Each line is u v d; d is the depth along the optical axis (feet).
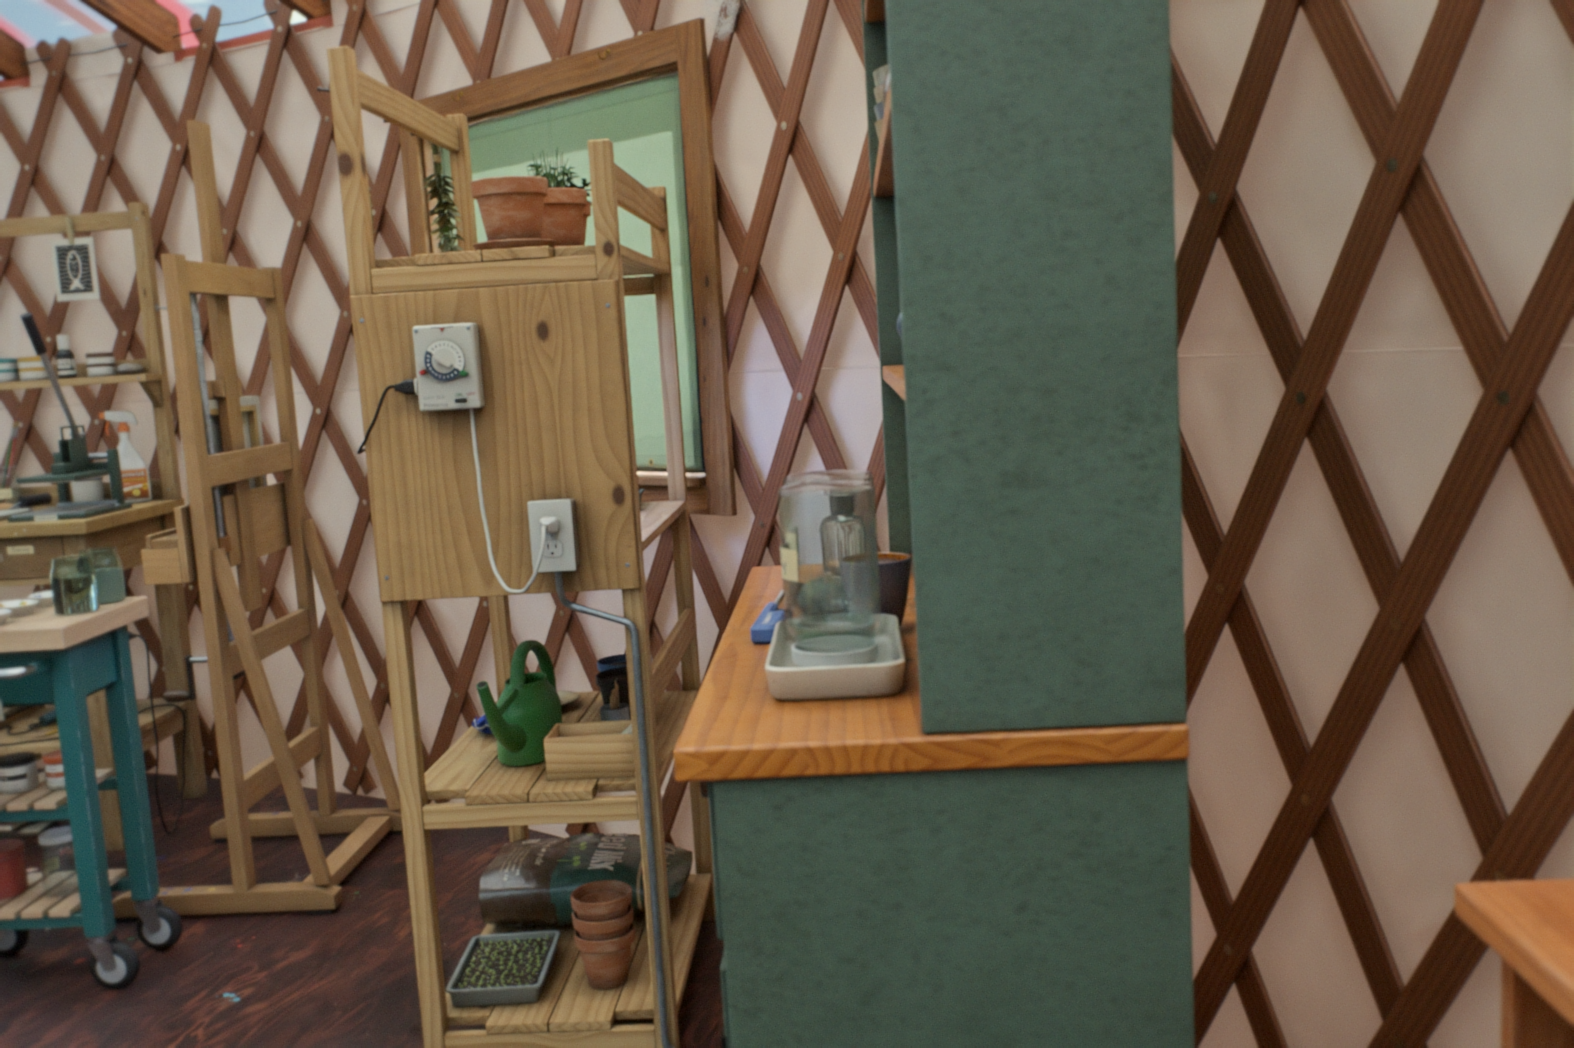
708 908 10.081
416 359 7.304
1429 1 5.132
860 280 8.564
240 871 10.640
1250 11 5.952
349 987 9.362
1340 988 6.073
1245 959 6.458
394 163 12.054
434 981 7.922
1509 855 5.013
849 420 8.954
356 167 7.350
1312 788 5.928
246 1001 9.245
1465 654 5.265
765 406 9.631
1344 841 5.846
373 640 13.161
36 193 14.293
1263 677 6.177
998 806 3.964
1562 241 4.557
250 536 11.309
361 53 12.281
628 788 7.849
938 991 4.043
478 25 11.375
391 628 7.666
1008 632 3.898
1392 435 5.485
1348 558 5.764
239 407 11.234
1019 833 3.972
